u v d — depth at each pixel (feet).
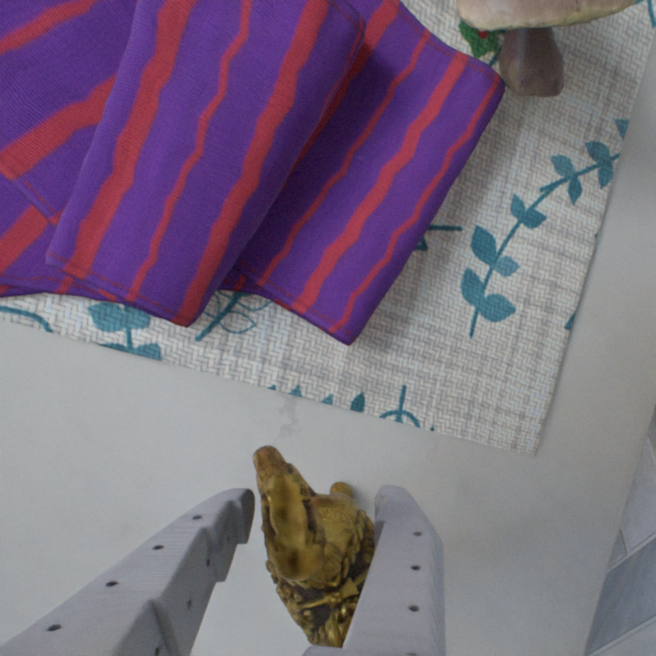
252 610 0.590
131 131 0.440
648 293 0.651
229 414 0.551
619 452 0.677
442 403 0.601
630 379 0.664
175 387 0.535
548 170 0.590
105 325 0.506
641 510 0.654
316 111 0.475
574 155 0.595
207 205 0.460
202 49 0.441
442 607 0.292
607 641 0.665
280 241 0.518
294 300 0.524
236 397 0.550
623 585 0.657
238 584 0.581
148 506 0.546
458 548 0.642
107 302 0.504
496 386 0.615
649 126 0.618
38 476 0.517
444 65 0.521
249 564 0.581
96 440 0.525
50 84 0.450
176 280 0.471
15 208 0.466
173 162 0.449
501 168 0.577
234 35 0.443
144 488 0.542
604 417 0.664
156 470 0.542
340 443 0.585
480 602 0.661
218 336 0.532
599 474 0.675
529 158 0.583
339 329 0.521
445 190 0.529
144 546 0.318
